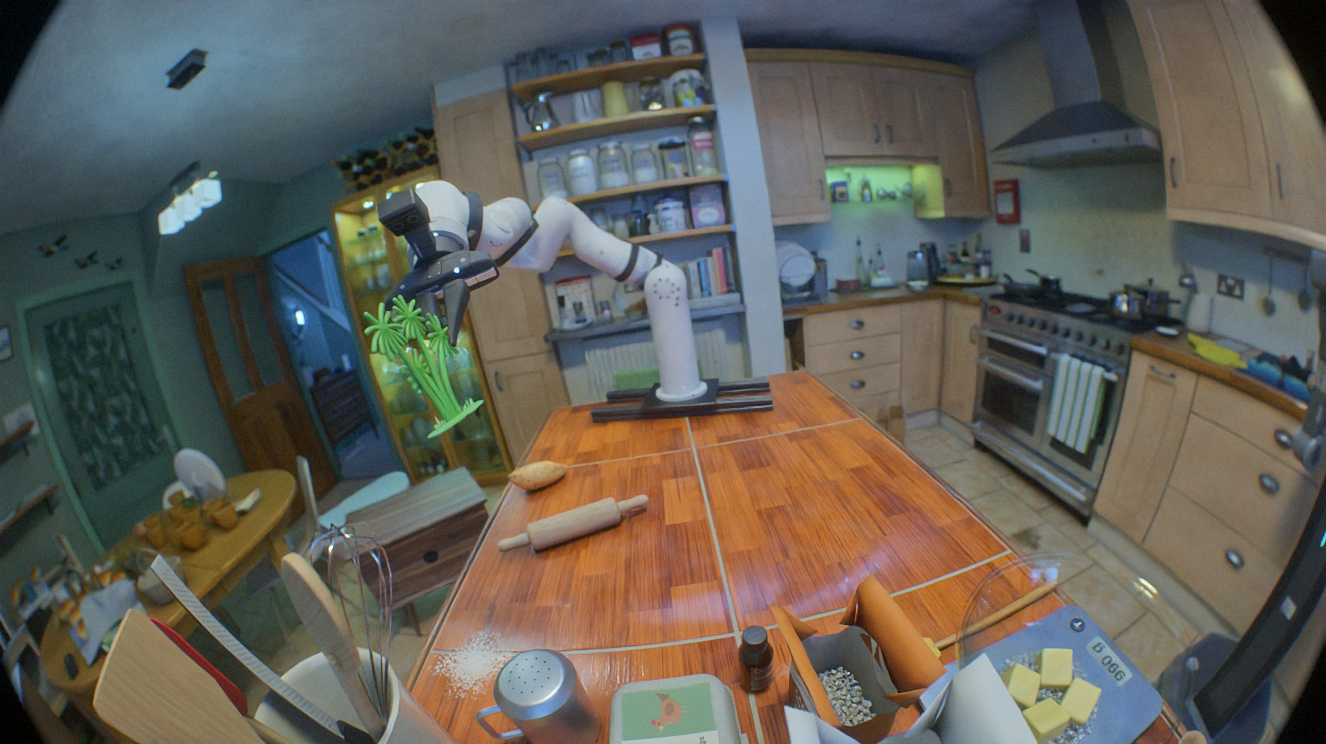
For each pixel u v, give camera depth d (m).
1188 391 0.687
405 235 0.373
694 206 1.863
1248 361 0.494
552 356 2.156
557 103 1.810
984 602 0.337
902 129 1.922
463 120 1.732
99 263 0.938
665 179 1.973
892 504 0.537
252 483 1.281
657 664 0.366
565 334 1.956
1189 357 0.667
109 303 1.047
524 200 1.907
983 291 1.896
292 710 0.179
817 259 2.376
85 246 0.810
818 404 0.916
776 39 1.778
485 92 1.690
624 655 0.381
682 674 0.351
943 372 2.225
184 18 0.397
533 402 2.241
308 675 0.203
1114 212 1.186
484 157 1.807
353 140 1.943
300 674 0.198
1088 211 1.347
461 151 1.786
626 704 0.265
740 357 2.299
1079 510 1.219
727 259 1.905
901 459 0.640
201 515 0.942
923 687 0.192
